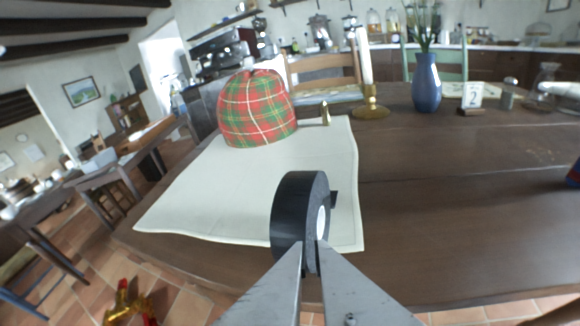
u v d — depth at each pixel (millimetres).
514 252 100
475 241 127
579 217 89
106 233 1424
